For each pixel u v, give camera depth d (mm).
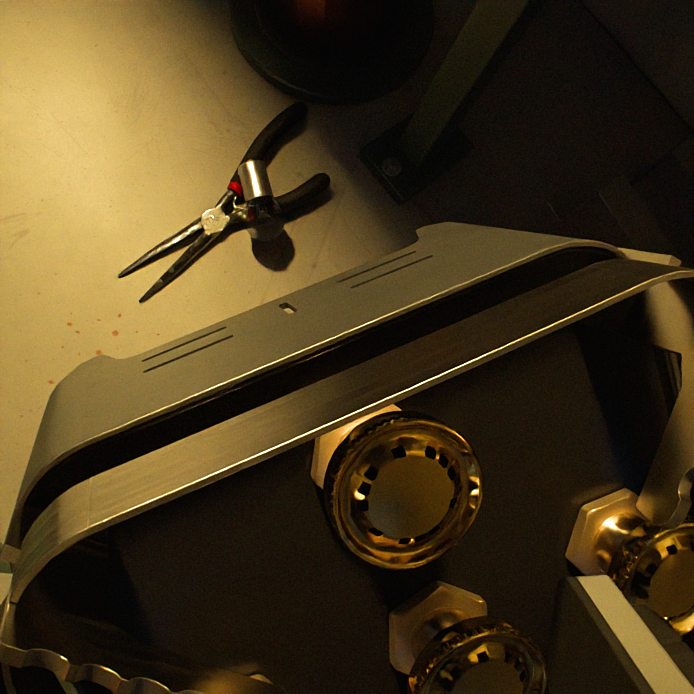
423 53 515
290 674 135
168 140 473
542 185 529
